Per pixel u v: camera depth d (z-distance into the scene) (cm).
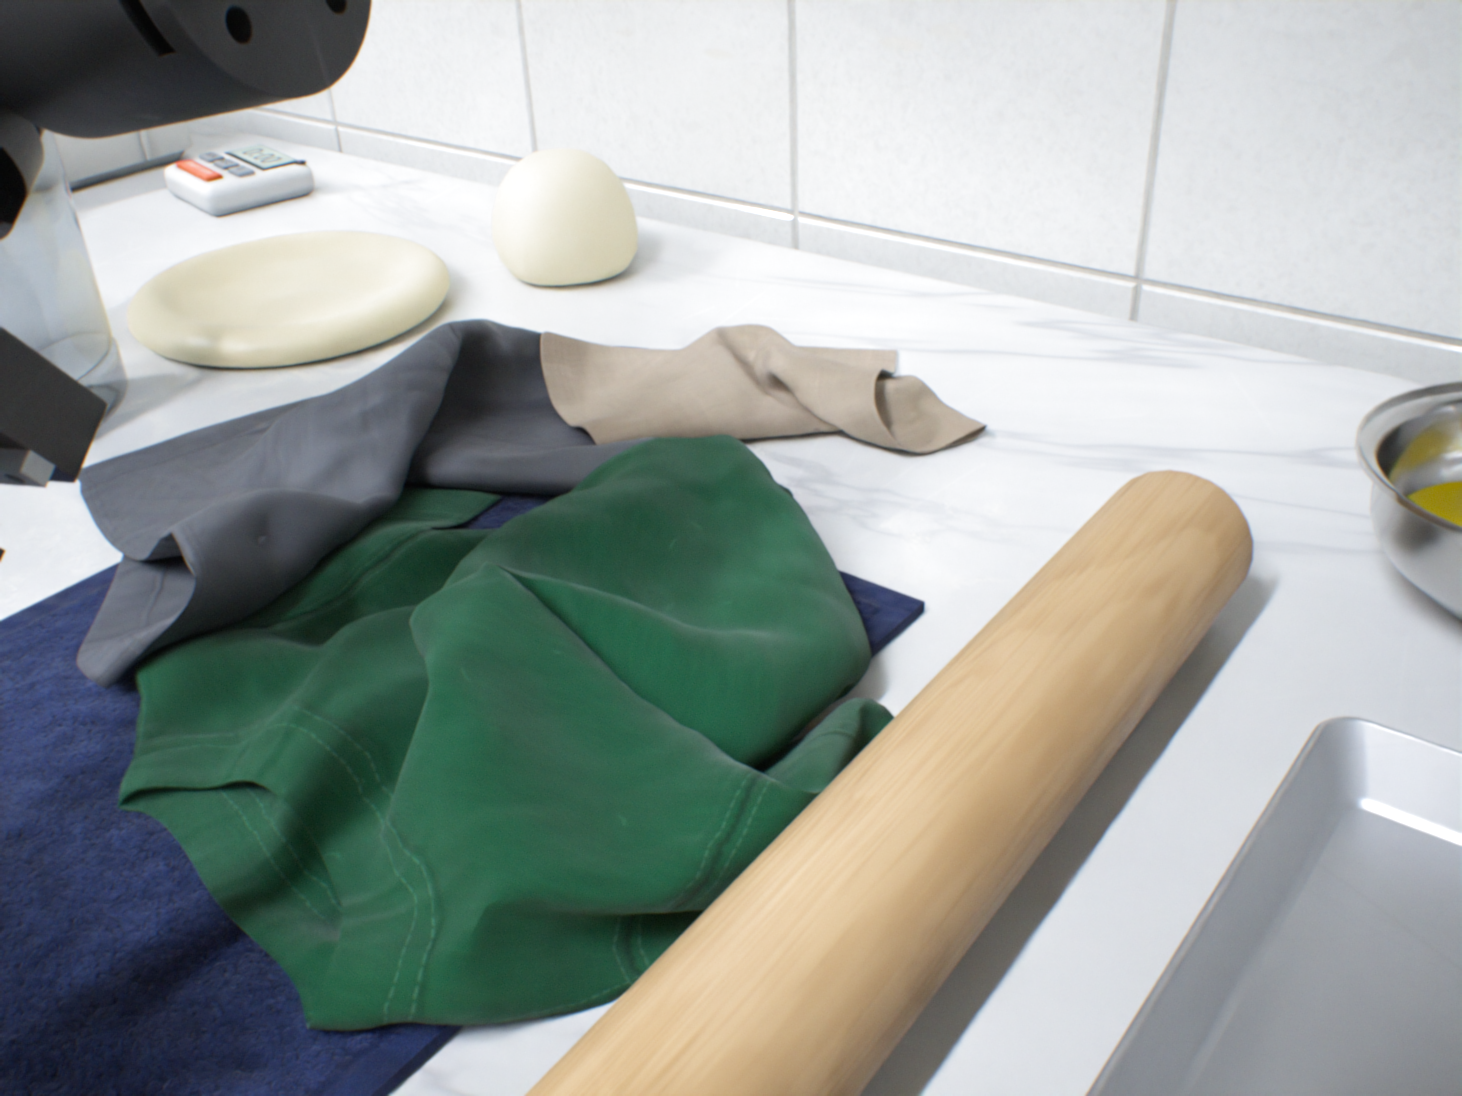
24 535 51.8
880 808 30.1
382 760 36.6
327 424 52.7
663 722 35.9
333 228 81.9
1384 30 55.1
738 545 44.4
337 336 63.9
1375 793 36.1
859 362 61.7
